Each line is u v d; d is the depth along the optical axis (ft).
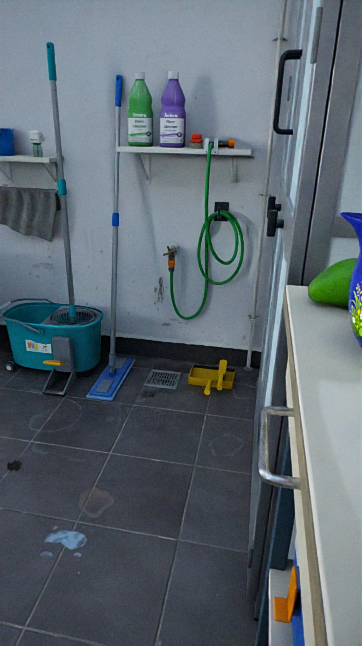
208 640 3.167
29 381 6.373
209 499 4.388
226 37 5.191
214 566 3.711
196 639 3.172
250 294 6.414
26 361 6.512
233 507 4.300
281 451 2.628
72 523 4.089
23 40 5.624
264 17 5.041
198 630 3.230
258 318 6.541
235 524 4.114
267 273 6.240
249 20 5.080
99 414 5.666
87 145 6.002
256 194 5.839
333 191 1.998
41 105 5.905
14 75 5.817
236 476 4.689
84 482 4.568
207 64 5.341
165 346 6.999
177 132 5.334
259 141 5.574
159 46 5.361
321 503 0.828
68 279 6.196
